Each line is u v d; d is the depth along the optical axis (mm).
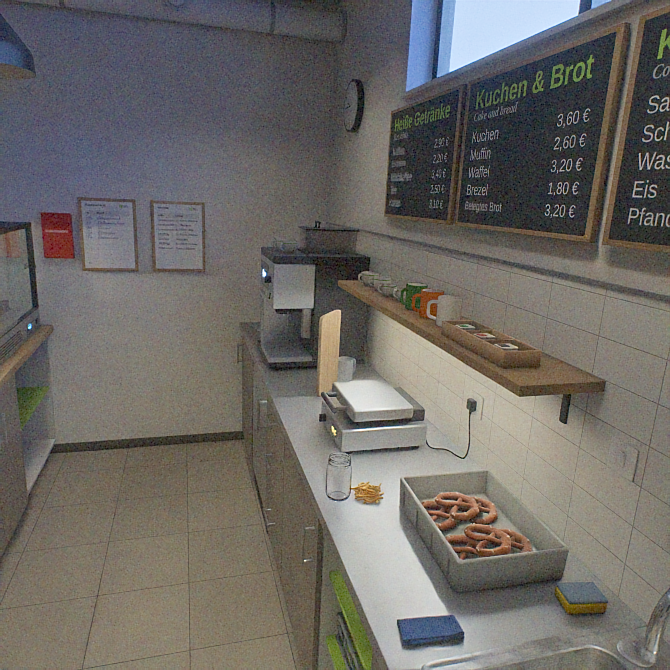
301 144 3623
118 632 2232
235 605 2409
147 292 3596
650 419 1174
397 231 2566
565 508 1446
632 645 1102
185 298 3672
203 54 3332
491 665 1064
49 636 2196
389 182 2569
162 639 2208
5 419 2595
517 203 1590
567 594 1223
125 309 3585
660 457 1151
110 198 3375
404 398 2068
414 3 2347
